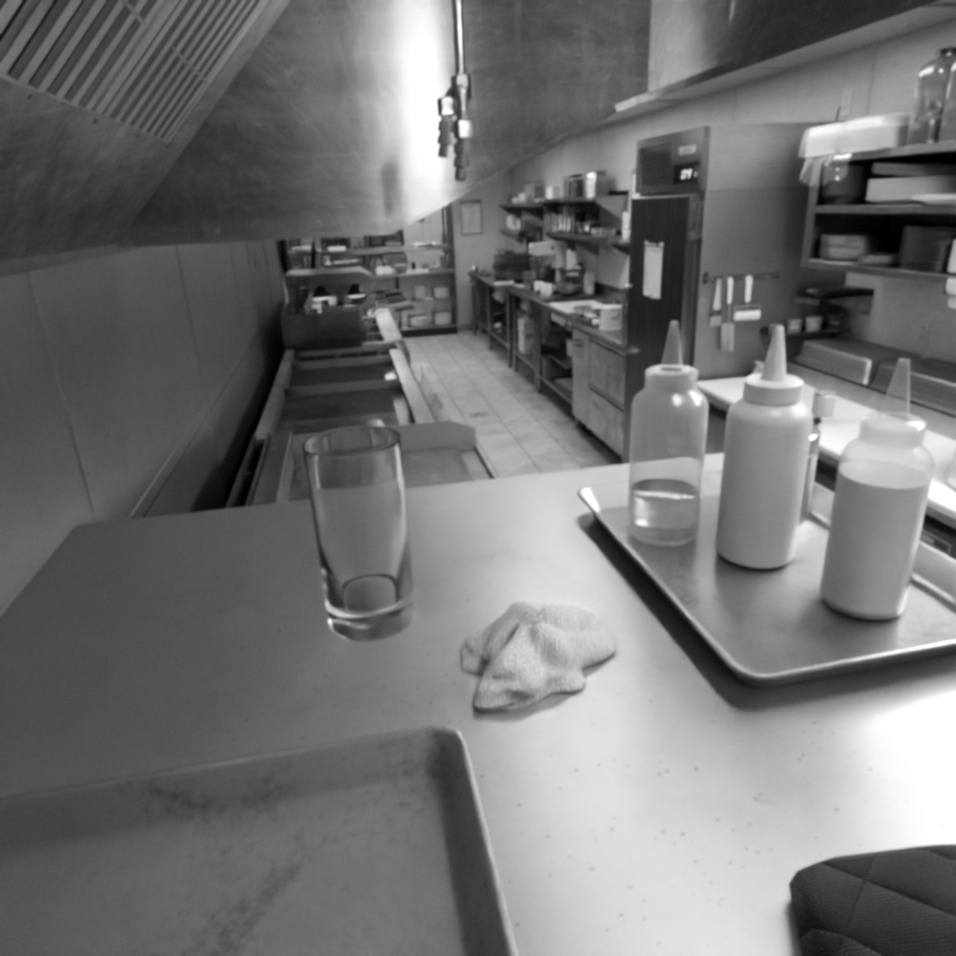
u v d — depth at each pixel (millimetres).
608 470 841
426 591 596
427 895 320
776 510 579
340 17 1633
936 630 512
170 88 1292
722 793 383
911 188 2610
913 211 2536
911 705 441
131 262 1833
